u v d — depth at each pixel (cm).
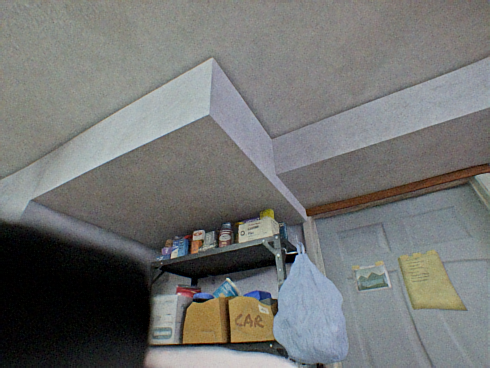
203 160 116.2
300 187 157.0
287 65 118.0
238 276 184.8
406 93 129.1
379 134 125.7
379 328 138.6
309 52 113.1
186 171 123.0
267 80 124.2
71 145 148.1
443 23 104.0
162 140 104.3
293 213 166.4
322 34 106.4
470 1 99.6
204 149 109.8
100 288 5.6
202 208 156.1
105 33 102.1
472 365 121.3
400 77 124.7
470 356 122.3
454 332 126.1
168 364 8.4
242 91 129.0
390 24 103.0
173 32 103.6
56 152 156.3
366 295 149.6
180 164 118.2
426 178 153.2
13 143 153.9
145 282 6.8
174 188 135.5
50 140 152.9
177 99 110.4
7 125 141.8
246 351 157.2
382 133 125.2
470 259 134.5
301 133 150.1
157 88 125.9
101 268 6.0
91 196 139.4
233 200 149.1
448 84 120.2
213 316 121.0
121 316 5.6
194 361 9.5
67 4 93.6
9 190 164.9
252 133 130.2
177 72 119.0
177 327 128.7
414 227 154.3
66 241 5.9
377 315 142.0
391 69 120.9
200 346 125.8
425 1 97.0
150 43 107.0
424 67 120.1
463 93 114.8
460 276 133.1
